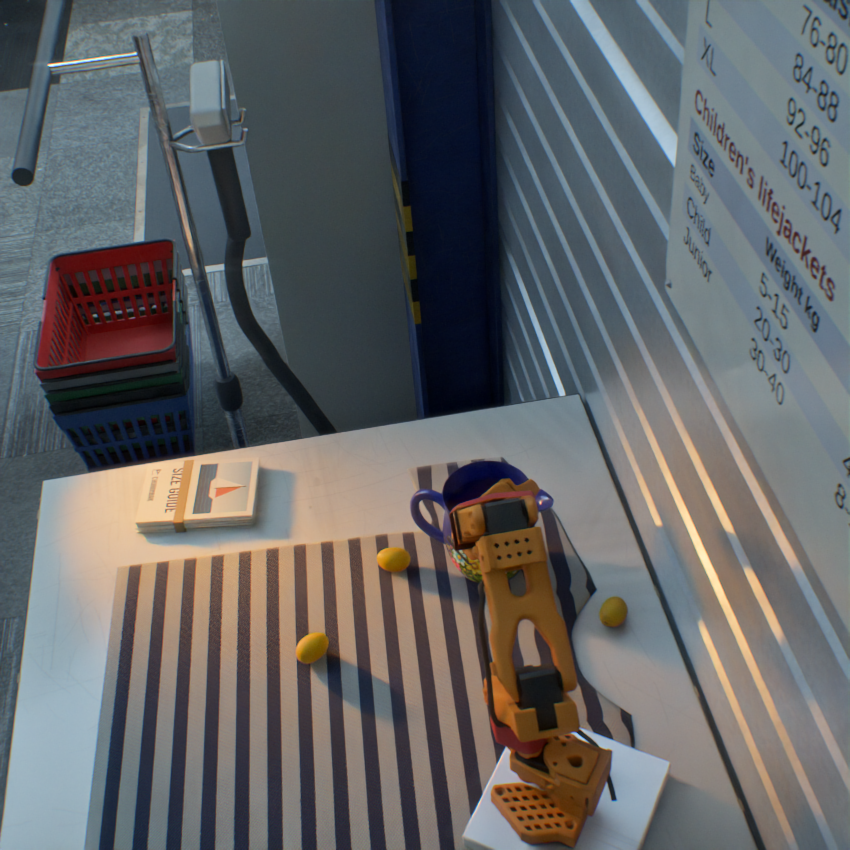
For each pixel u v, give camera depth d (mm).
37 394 2977
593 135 1237
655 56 987
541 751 1038
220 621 1273
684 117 916
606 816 1054
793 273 753
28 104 1273
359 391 2503
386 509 1381
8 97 4235
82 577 1338
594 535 1327
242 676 1218
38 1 4872
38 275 3374
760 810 1032
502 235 1968
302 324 2359
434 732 1152
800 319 753
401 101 1871
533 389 1883
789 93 715
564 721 898
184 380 2576
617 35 1089
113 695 1211
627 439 1303
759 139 773
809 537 798
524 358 1923
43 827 1110
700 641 1138
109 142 3929
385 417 2566
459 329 2205
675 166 957
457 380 2291
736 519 969
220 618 1276
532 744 1022
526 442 1446
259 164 2103
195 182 3686
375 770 1126
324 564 1322
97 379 2518
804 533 805
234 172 1470
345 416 2545
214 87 1386
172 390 2571
